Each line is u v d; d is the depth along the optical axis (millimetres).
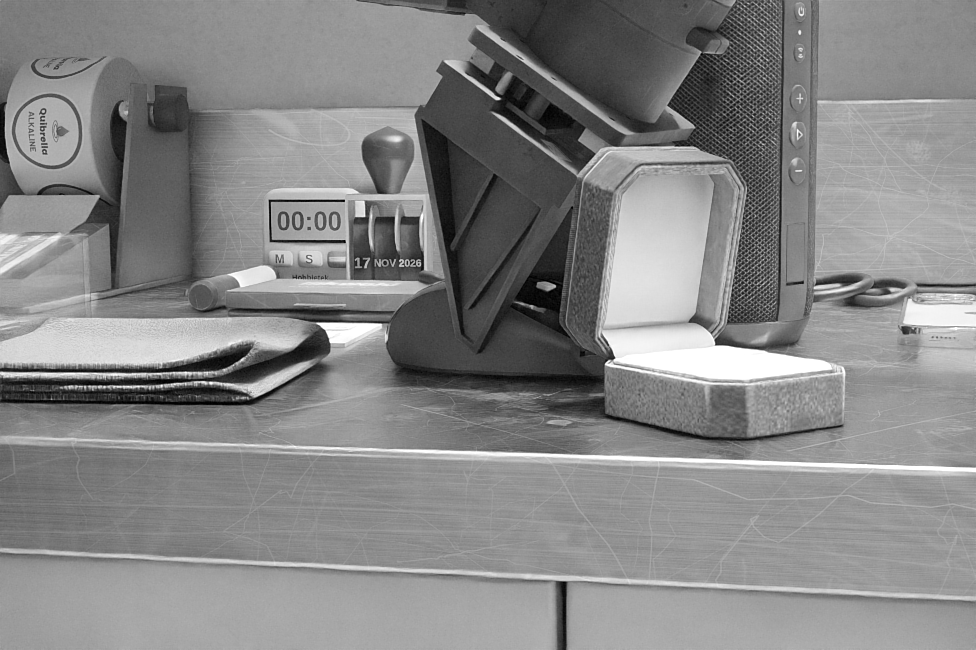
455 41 1063
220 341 634
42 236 944
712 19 587
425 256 930
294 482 482
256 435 498
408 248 934
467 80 576
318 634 519
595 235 525
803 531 451
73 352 611
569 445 477
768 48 675
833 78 1015
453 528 473
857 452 463
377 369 643
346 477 478
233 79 1099
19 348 620
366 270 939
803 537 451
